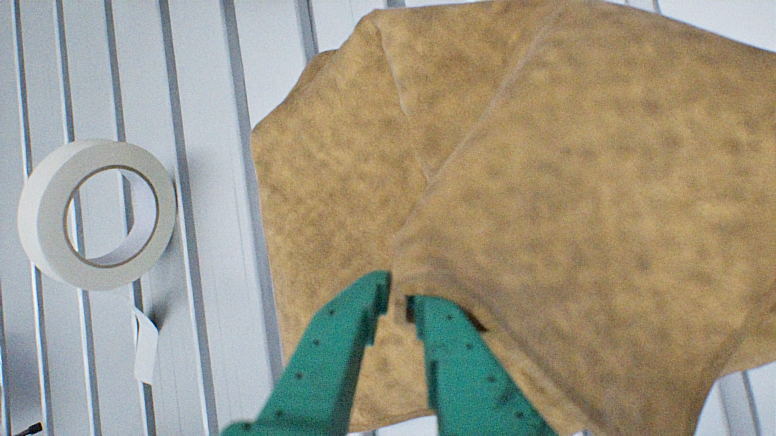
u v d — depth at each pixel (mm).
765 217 169
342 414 114
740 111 173
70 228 368
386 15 220
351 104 249
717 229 172
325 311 131
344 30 272
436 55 216
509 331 137
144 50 340
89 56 366
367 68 242
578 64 173
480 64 215
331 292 235
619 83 173
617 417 151
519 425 101
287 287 250
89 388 354
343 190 256
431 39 216
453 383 111
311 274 244
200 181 314
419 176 238
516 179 160
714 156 173
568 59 174
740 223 171
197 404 308
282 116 265
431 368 119
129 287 338
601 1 192
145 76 339
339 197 256
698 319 171
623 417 153
